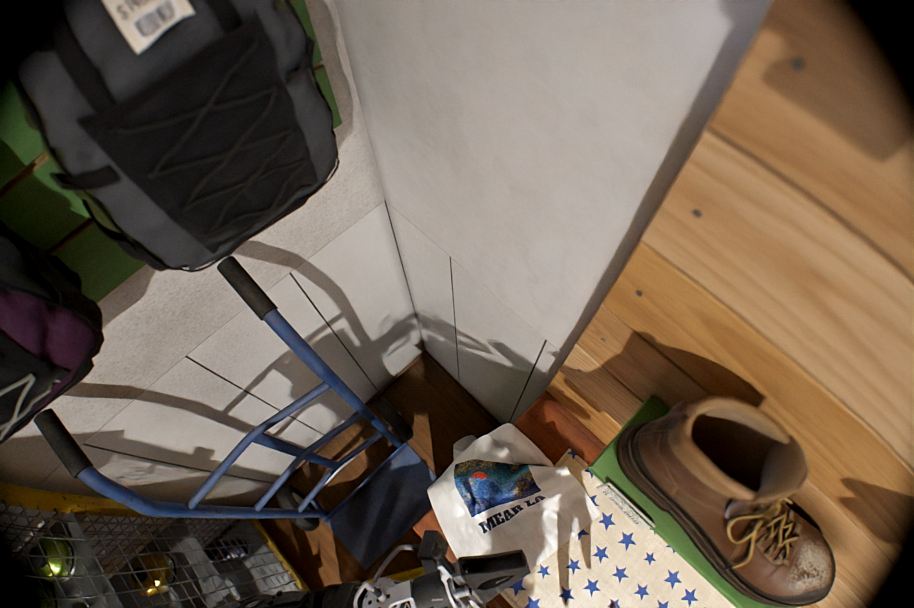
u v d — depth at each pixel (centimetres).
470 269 83.4
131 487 93.0
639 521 53.0
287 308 93.7
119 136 31.3
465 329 113.8
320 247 88.2
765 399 41.4
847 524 42.5
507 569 53.7
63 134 29.9
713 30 25.3
